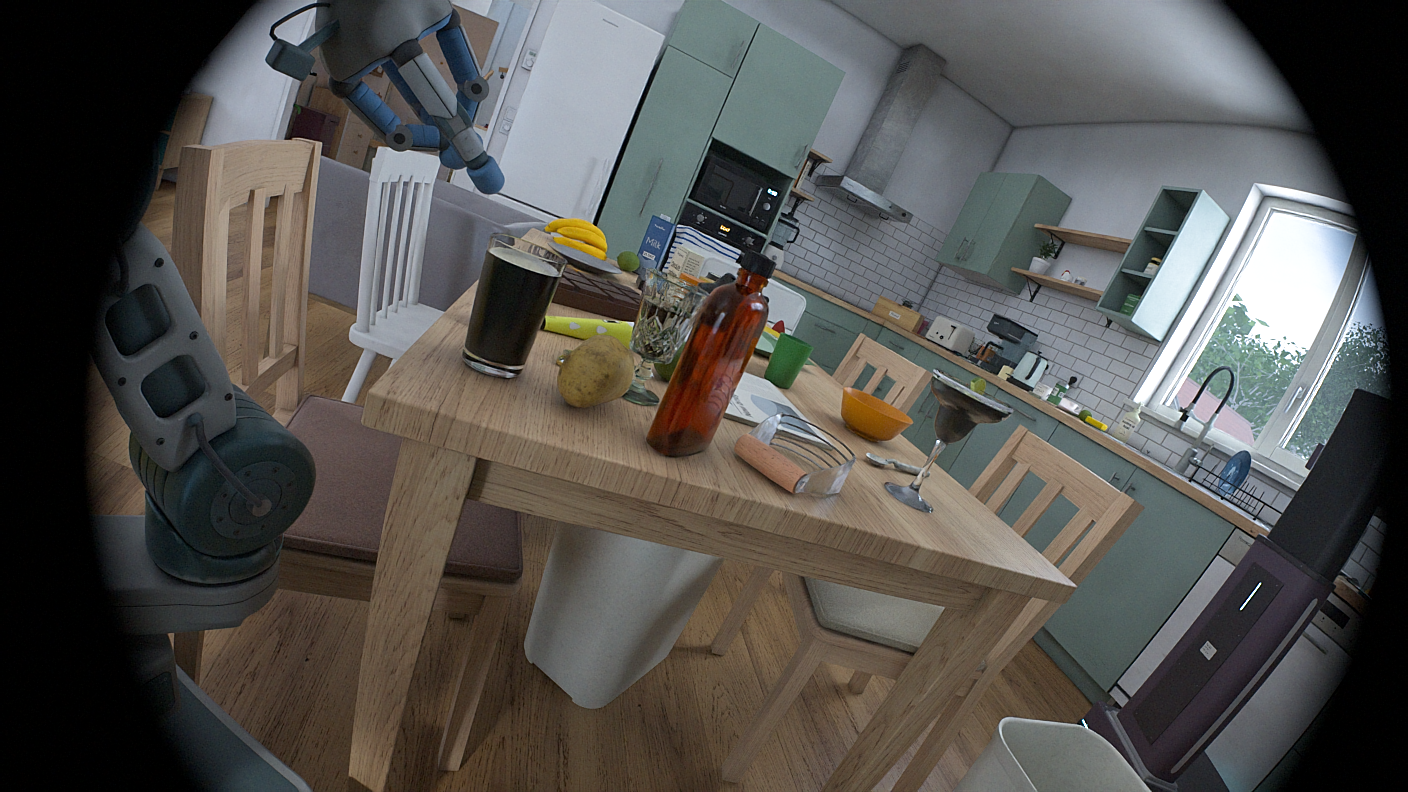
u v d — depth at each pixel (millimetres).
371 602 535
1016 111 3949
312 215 796
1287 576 1145
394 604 541
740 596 1424
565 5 2763
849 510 638
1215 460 2346
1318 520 1131
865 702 1536
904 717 834
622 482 508
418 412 438
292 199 734
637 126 3151
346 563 668
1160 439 2615
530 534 1590
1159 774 1251
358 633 1048
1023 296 3716
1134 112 3086
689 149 3270
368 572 682
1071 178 3588
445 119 378
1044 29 2751
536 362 643
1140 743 1339
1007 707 1797
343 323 2306
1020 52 3114
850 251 4387
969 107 4115
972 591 767
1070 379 3163
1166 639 1823
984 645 792
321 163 1558
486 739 977
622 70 2969
